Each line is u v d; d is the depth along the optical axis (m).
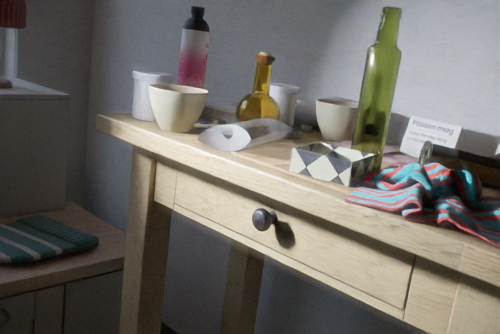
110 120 1.006
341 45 1.200
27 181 1.398
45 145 1.408
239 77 1.419
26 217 1.343
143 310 1.101
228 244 1.505
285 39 1.305
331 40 1.217
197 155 0.851
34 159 1.396
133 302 1.101
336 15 1.202
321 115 1.048
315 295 1.314
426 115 1.082
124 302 1.124
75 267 1.168
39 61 1.769
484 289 0.616
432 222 0.629
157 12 1.622
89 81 1.909
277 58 1.327
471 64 1.013
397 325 1.169
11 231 1.251
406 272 0.693
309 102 1.184
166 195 1.016
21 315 1.110
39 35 1.748
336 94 1.221
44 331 1.157
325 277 0.782
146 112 1.020
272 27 1.328
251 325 1.364
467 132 1.030
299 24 1.273
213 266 1.556
